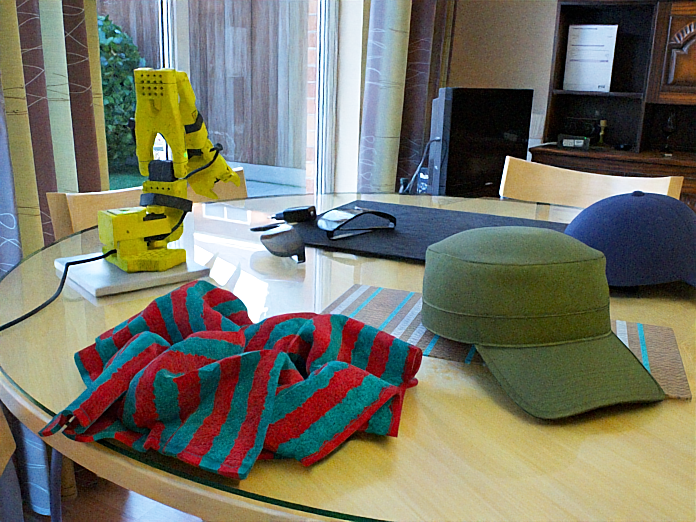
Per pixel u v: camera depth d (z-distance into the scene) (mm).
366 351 578
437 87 3182
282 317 594
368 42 2887
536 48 3400
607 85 3090
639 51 3143
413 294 821
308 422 464
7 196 1353
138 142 880
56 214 1179
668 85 2829
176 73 870
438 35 3119
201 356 513
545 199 1925
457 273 623
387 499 438
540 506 434
